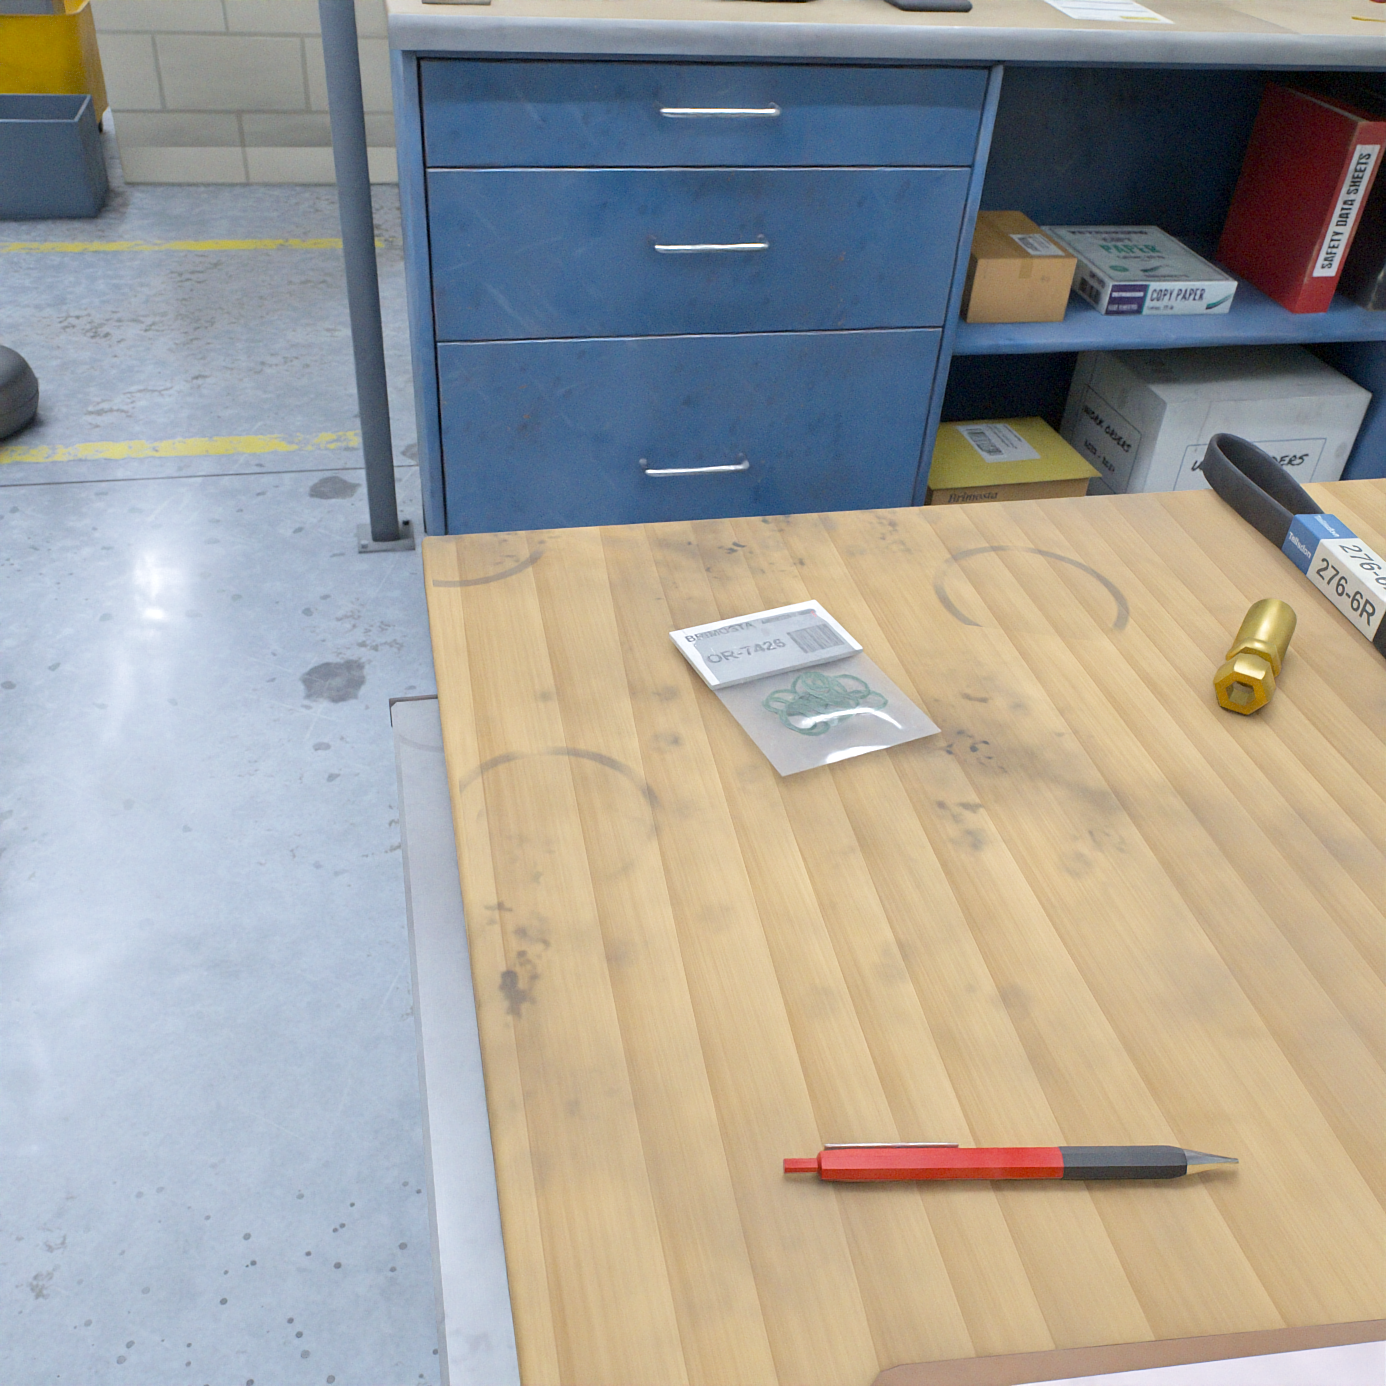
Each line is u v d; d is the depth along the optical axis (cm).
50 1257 128.3
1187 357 233.6
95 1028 150.2
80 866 170.4
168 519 241.5
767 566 68.7
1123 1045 44.8
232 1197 134.5
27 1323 123.1
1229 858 52.7
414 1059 149.4
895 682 61.0
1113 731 59.0
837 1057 43.7
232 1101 143.6
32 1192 133.7
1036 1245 38.7
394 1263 129.9
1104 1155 40.2
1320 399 223.3
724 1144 40.8
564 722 57.2
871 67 167.4
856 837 52.4
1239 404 220.1
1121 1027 45.4
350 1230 132.4
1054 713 59.8
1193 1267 38.4
